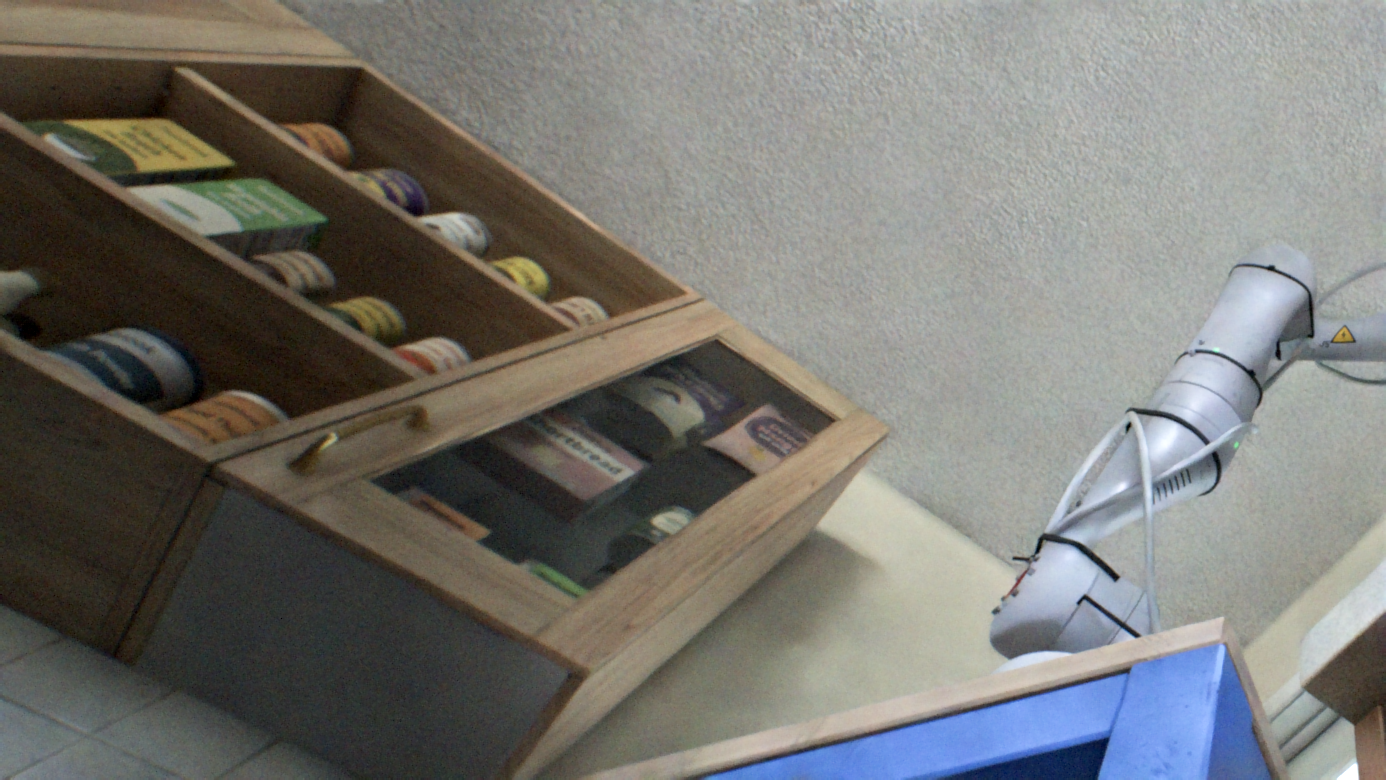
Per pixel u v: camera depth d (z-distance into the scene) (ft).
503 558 3.257
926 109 5.701
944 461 6.667
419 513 3.154
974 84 5.652
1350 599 1.368
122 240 3.320
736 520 4.119
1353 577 6.601
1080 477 2.183
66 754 2.855
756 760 0.975
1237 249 6.111
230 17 4.226
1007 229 6.012
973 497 6.791
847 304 6.180
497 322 4.291
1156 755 0.786
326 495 2.986
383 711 3.213
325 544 2.945
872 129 5.739
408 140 4.707
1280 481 6.817
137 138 3.596
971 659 6.002
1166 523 6.930
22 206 3.263
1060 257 6.097
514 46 5.490
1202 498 6.854
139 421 2.768
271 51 4.217
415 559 3.034
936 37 5.540
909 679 5.505
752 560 4.491
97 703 2.985
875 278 6.115
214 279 3.386
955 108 5.704
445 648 3.117
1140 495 2.212
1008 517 6.867
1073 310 6.244
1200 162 5.879
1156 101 5.723
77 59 3.515
